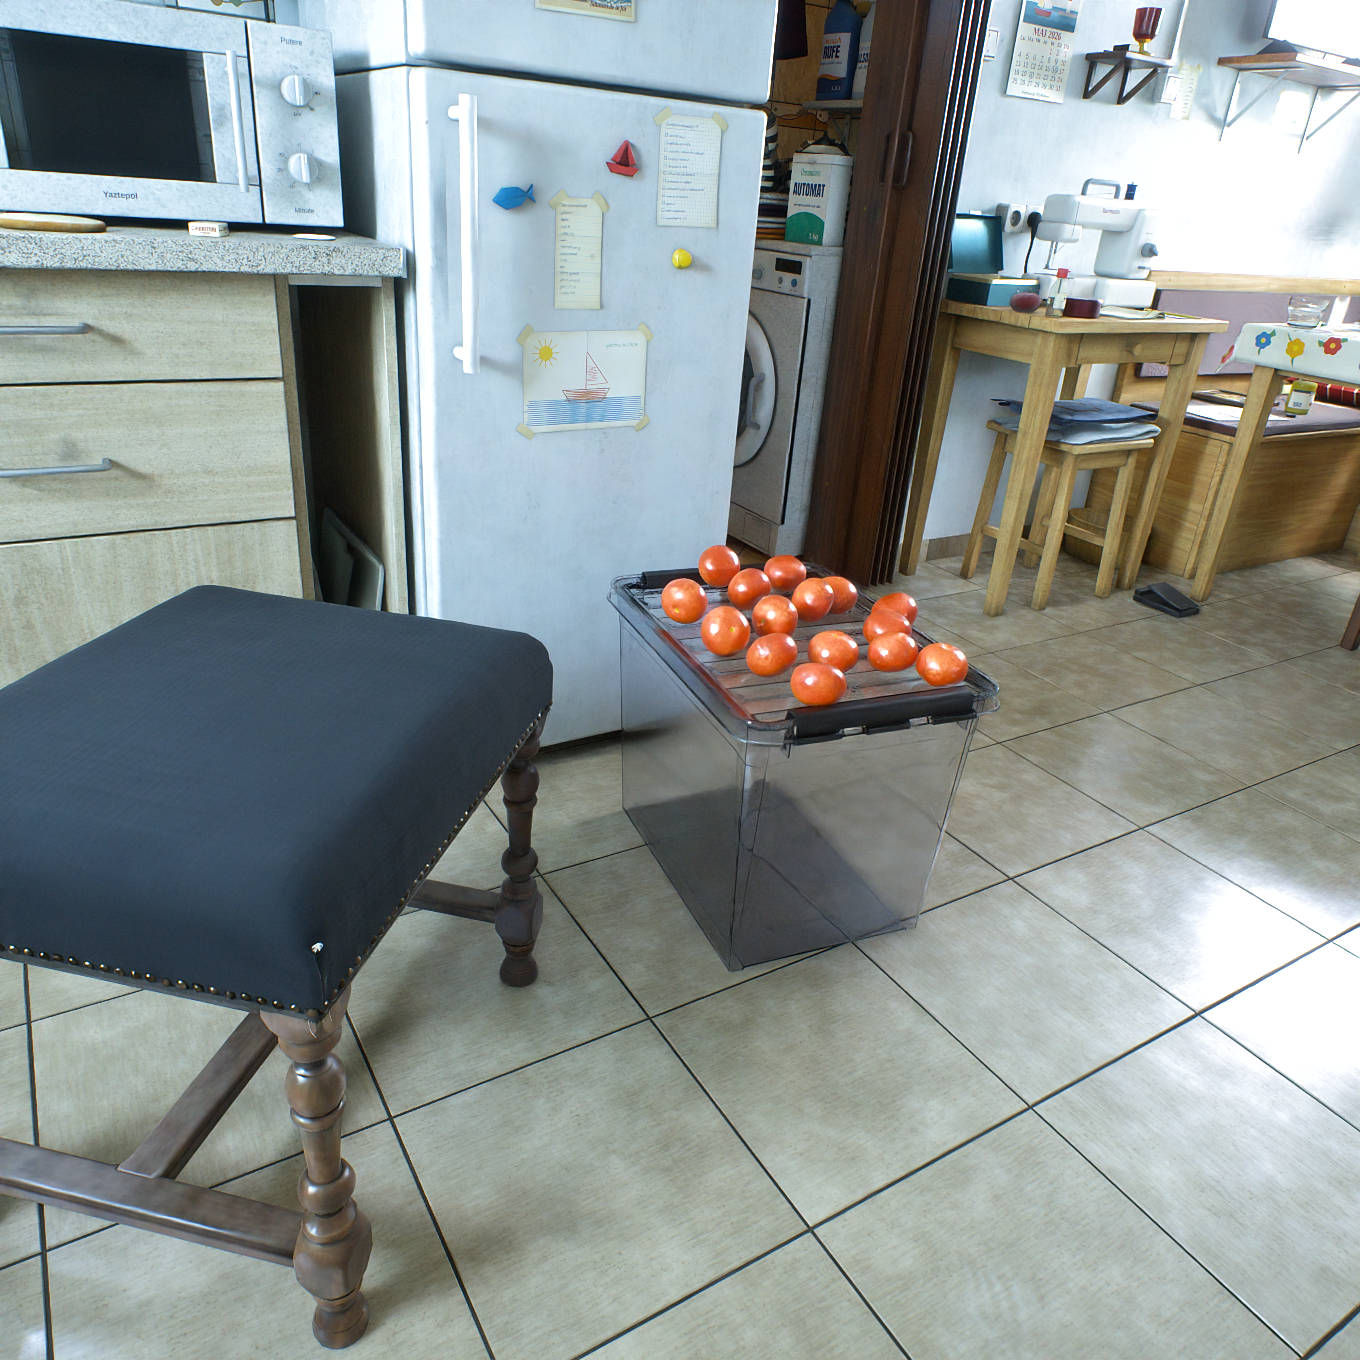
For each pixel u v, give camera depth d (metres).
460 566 1.605
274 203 1.435
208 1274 0.974
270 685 0.970
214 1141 1.105
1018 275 2.824
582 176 1.459
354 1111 1.153
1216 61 2.889
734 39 1.494
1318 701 2.369
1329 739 2.193
